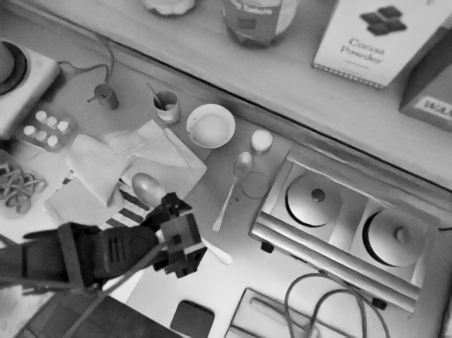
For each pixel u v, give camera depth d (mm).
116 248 391
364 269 735
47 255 392
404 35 338
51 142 896
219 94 905
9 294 930
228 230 862
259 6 365
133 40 449
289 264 837
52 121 916
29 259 388
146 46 446
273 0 358
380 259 737
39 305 922
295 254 746
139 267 357
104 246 376
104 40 870
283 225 764
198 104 977
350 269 736
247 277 826
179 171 906
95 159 886
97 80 998
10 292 932
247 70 435
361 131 409
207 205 882
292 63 439
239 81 429
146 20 458
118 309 1622
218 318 795
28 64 929
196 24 457
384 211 741
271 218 768
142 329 1595
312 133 871
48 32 1051
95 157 889
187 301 806
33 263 386
